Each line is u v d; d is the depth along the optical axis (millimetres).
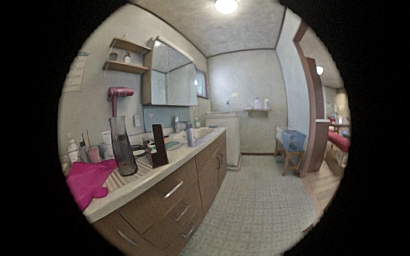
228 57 1807
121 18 238
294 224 298
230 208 783
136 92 664
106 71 379
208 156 711
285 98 1473
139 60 624
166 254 190
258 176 1228
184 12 631
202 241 433
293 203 535
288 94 1345
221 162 1049
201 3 491
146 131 767
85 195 71
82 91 240
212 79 2074
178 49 875
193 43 1420
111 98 429
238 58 1721
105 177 203
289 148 1081
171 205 333
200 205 577
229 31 1071
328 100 1972
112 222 96
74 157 165
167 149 535
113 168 275
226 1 409
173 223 317
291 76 1050
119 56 436
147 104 755
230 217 667
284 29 578
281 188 836
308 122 782
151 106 812
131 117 641
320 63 853
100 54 275
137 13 344
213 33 1149
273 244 228
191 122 1468
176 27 917
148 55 628
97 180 170
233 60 1779
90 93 304
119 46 379
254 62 1597
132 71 566
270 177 1122
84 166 186
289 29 470
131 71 560
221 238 448
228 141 1555
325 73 1073
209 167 729
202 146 596
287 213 464
